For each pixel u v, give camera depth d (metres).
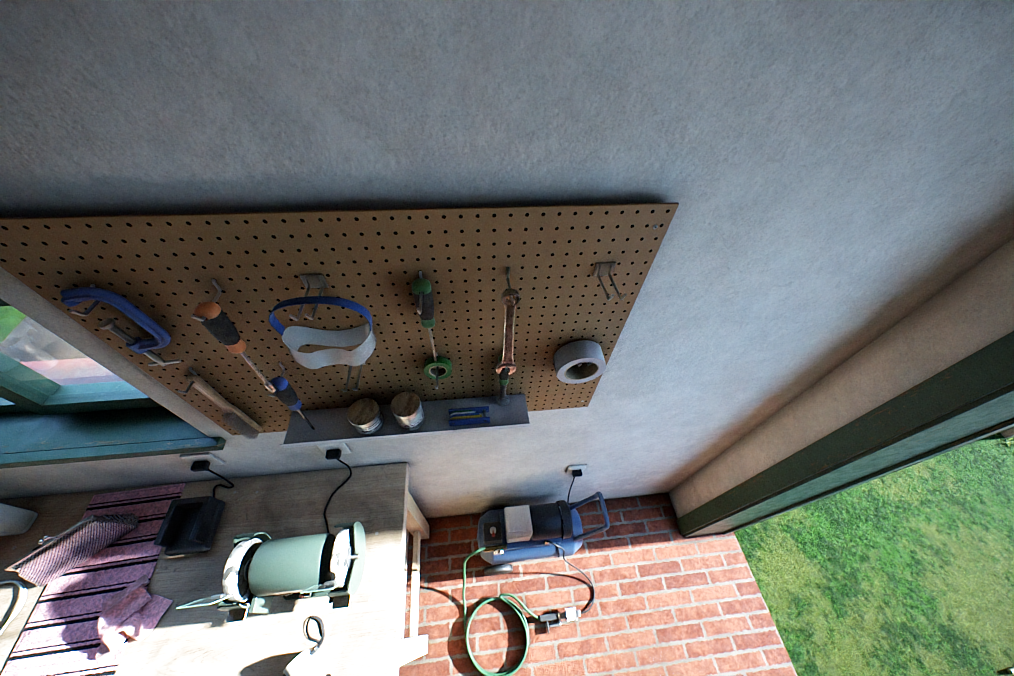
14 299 0.595
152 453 1.008
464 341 0.778
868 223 0.668
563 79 0.435
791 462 1.287
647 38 0.412
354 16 0.371
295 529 1.185
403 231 0.550
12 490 1.163
